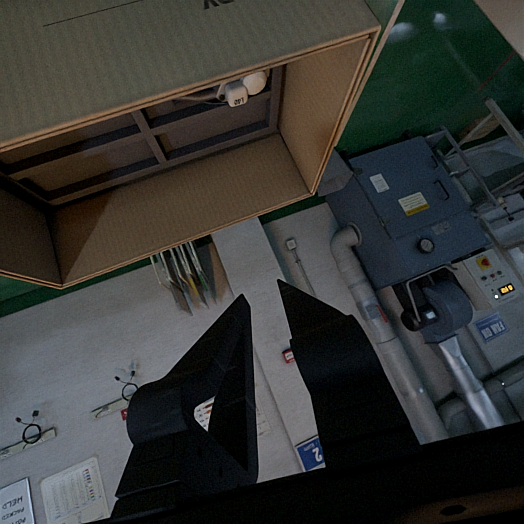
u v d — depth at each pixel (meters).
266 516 0.052
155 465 0.070
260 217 2.695
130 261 0.388
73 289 2.395
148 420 0.077
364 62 0.216
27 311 2.333
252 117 0.407
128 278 2.462
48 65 0.177
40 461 2.047
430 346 2.378
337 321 0.074
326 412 0.062
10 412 2.121
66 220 0.398
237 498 0.060
